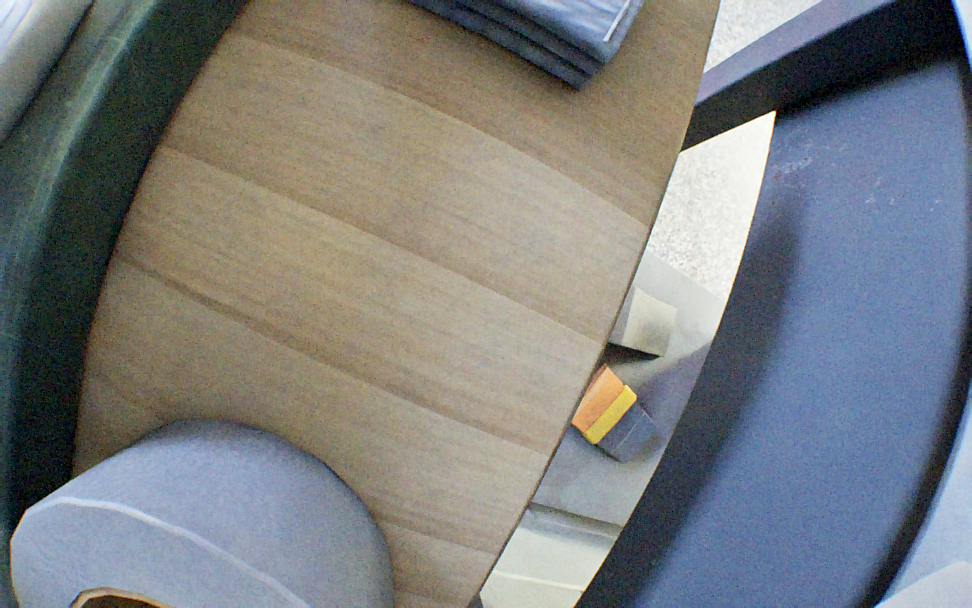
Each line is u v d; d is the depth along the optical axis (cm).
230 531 5.3
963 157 8.1
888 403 10.5
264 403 9.2
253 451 8.0
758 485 15.3
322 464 9.4
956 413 7.5
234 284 8.8
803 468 13.4
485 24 8.6
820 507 11.8
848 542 9.9
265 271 8.9
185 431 8.0
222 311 8.8
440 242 9.6
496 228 9.8
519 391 10.3
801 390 15.1
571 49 8.3
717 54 95.1
